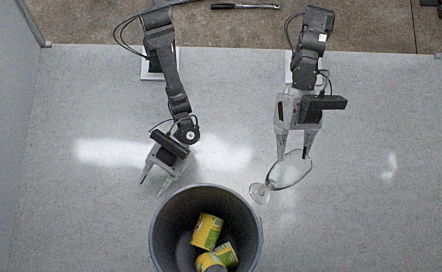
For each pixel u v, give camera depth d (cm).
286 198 188.3
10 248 180.7
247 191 189.0
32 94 199.1
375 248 182.9
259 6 306.2
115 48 207.2
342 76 204.8
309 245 182.9
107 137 194.8
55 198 186.9
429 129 198.1
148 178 189.9
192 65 205.2
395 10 309.2
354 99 201.6
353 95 202.2
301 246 182.8
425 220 186.4
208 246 170.1
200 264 166.1
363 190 189.8
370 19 306.8
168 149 168.5
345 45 300.7
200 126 196.9
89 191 187.9
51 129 195.5
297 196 188.7
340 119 198.8
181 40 299.9
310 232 184.4
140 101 199.8
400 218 186.6
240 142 195.1
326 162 193.1
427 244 183.6
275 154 193.8
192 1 307.6
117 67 204.4
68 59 205.3
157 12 161.7
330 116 199.1
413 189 190.2
